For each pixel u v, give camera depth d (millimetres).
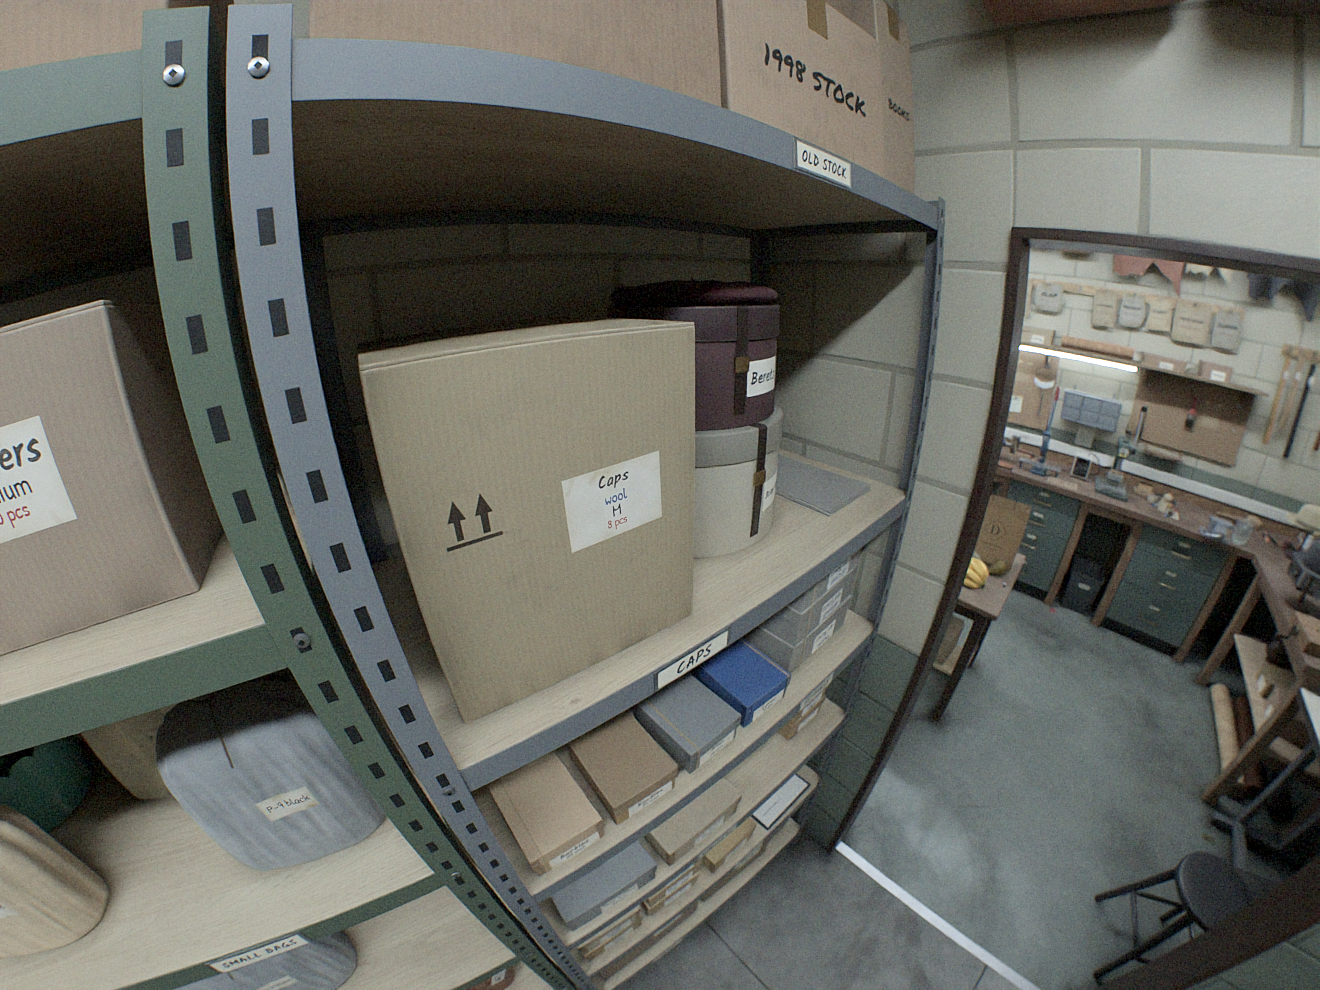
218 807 278
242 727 298
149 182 131
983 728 1732
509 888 444
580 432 394
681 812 821
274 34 141
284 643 235
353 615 262
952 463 817
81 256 288
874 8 483
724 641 547
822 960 979
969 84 562
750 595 595
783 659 870
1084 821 1138
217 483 194
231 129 148
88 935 170
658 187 579
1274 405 1298
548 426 374
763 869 1329
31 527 155
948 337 763
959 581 876
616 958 787
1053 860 1051
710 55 339
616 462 426
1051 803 1270
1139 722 1445
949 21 534
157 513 219
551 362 359
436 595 352
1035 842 1146
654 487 462
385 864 364
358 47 171
